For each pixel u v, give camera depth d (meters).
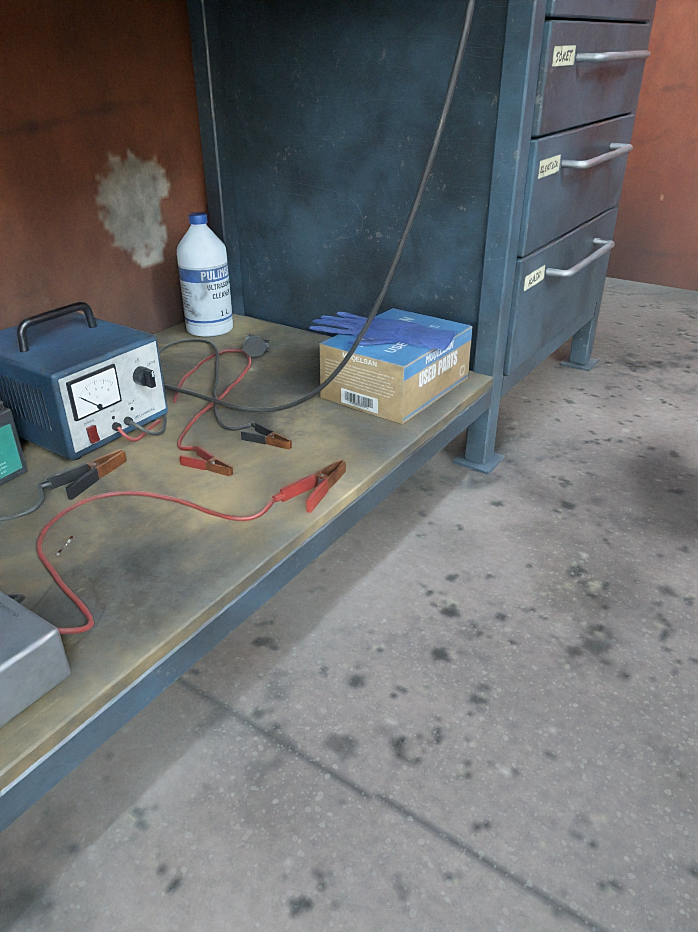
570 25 0.983
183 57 1.240
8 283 1.096
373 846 0.666
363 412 1.048
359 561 1.030
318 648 0.883
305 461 0.927
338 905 0.620
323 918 0.611
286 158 1.250
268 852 0.661
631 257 2.185
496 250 1.064
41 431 0.924
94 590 0.712
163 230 1.314
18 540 0.784
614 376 1.589
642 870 0.645
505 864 0.650
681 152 1.989
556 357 1.686
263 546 0.772
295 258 1.335
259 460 0.930
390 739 0.767
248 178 1.317
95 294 1.232
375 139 1.138
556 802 0.703
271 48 1.174
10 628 0.579
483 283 1.099
